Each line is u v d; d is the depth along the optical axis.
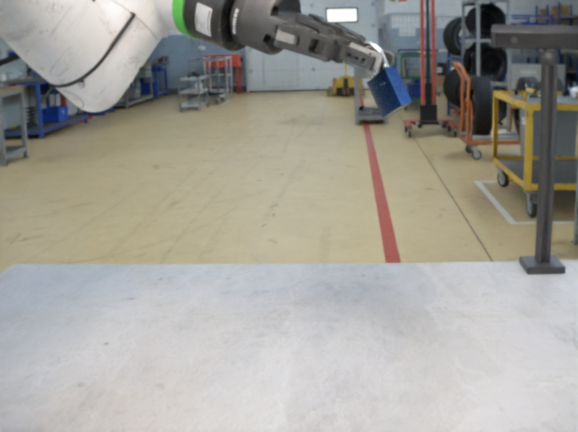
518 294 0.998
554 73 1.025
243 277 1.110
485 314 0.931
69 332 0.906
